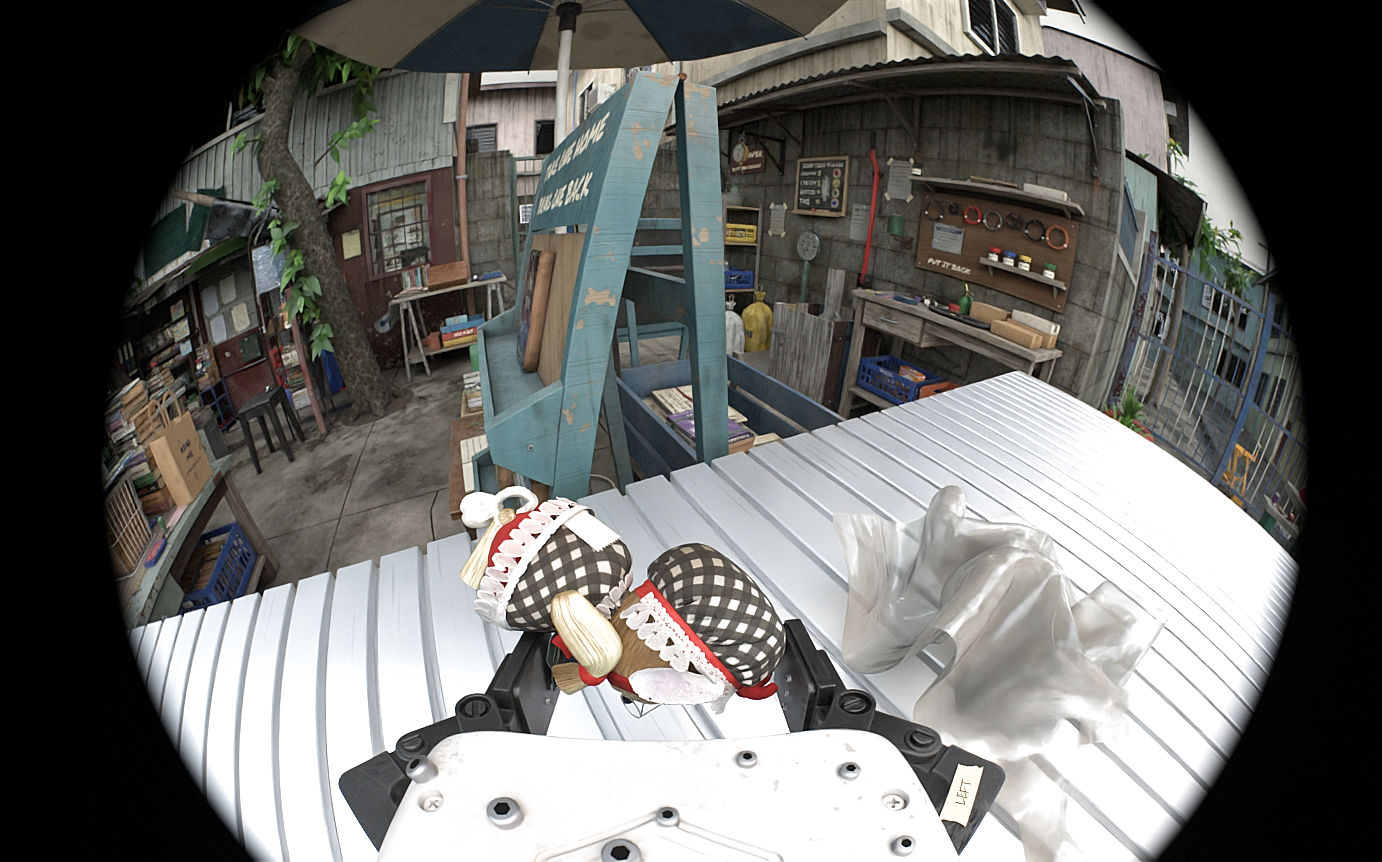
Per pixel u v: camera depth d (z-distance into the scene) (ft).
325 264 5.431
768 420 4.853
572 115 24.382
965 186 4.999
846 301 8.767
